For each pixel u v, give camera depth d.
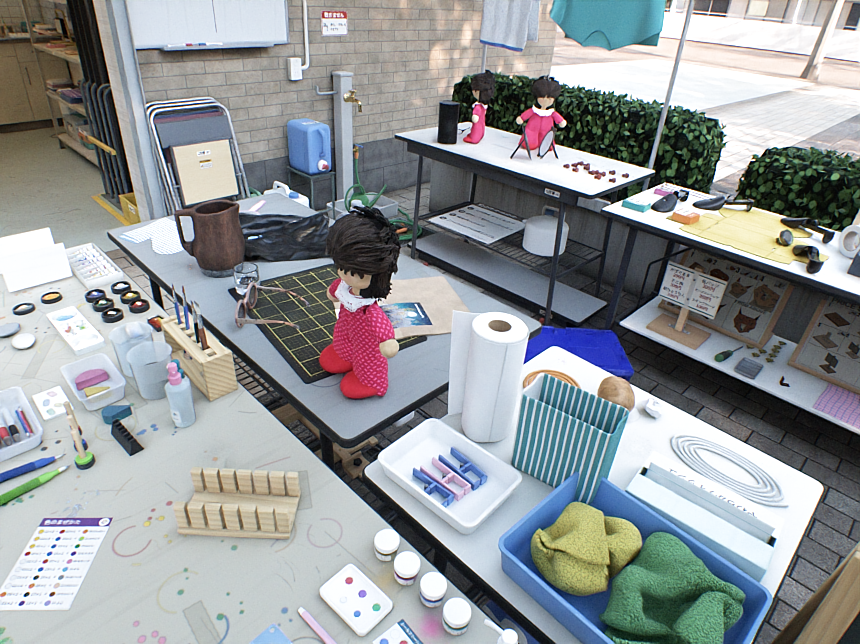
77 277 1.459
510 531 0.778
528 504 0.898
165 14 2.714
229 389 1.090
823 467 1.977
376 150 4.067
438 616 0.728
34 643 0.662
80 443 0.889
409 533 1.650
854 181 2.225
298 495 0.872
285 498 0.868
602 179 2.385
